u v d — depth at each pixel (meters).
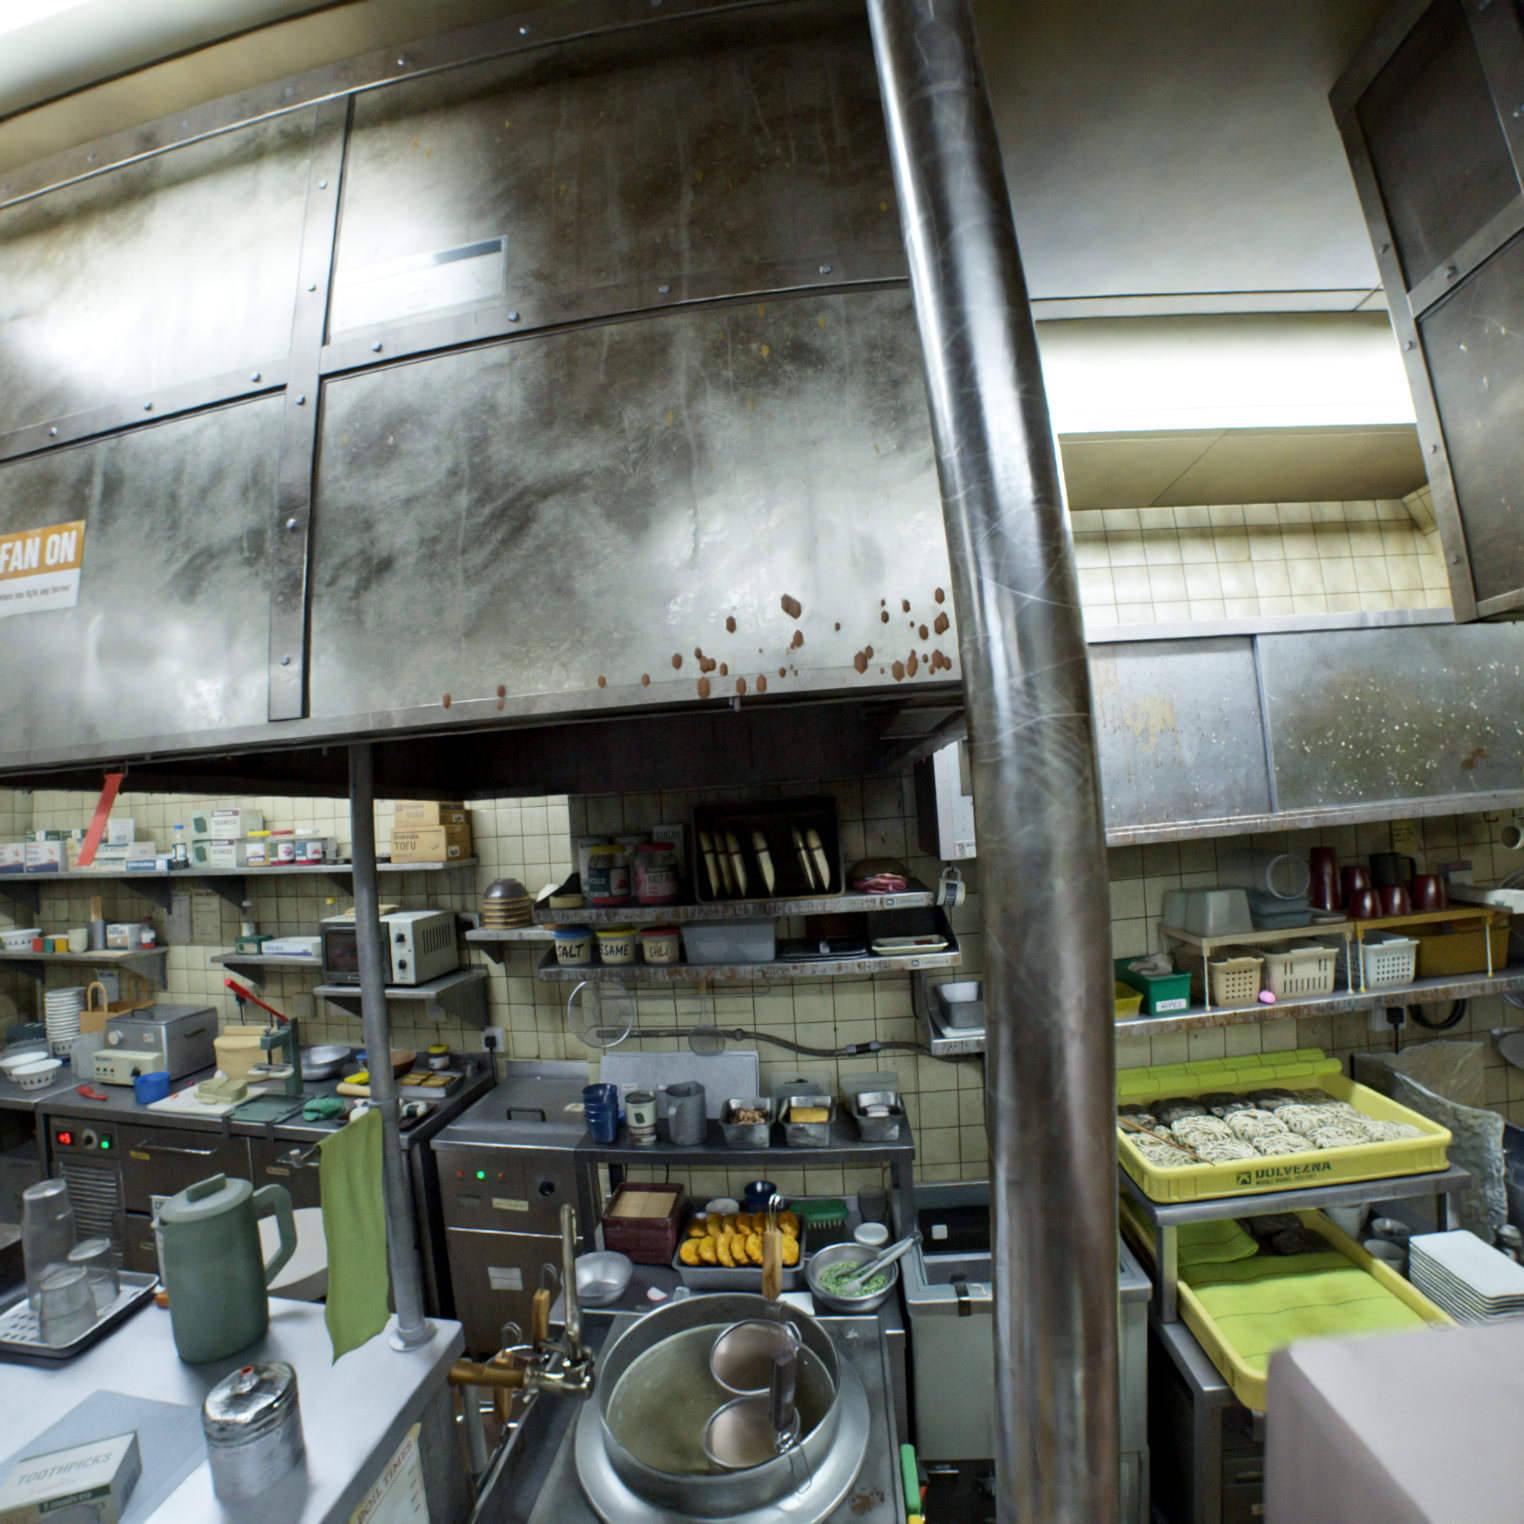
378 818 2.475
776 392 0.466
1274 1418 0.072
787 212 0.477
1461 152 0.479
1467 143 0.473
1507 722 1.261
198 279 0.532
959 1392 1.176
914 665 0.442
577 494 0.475
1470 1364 0.066
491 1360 1.213
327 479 0.499
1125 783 1.363
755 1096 1.627
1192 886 1.632
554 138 0.503
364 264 0.513
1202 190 0.729
